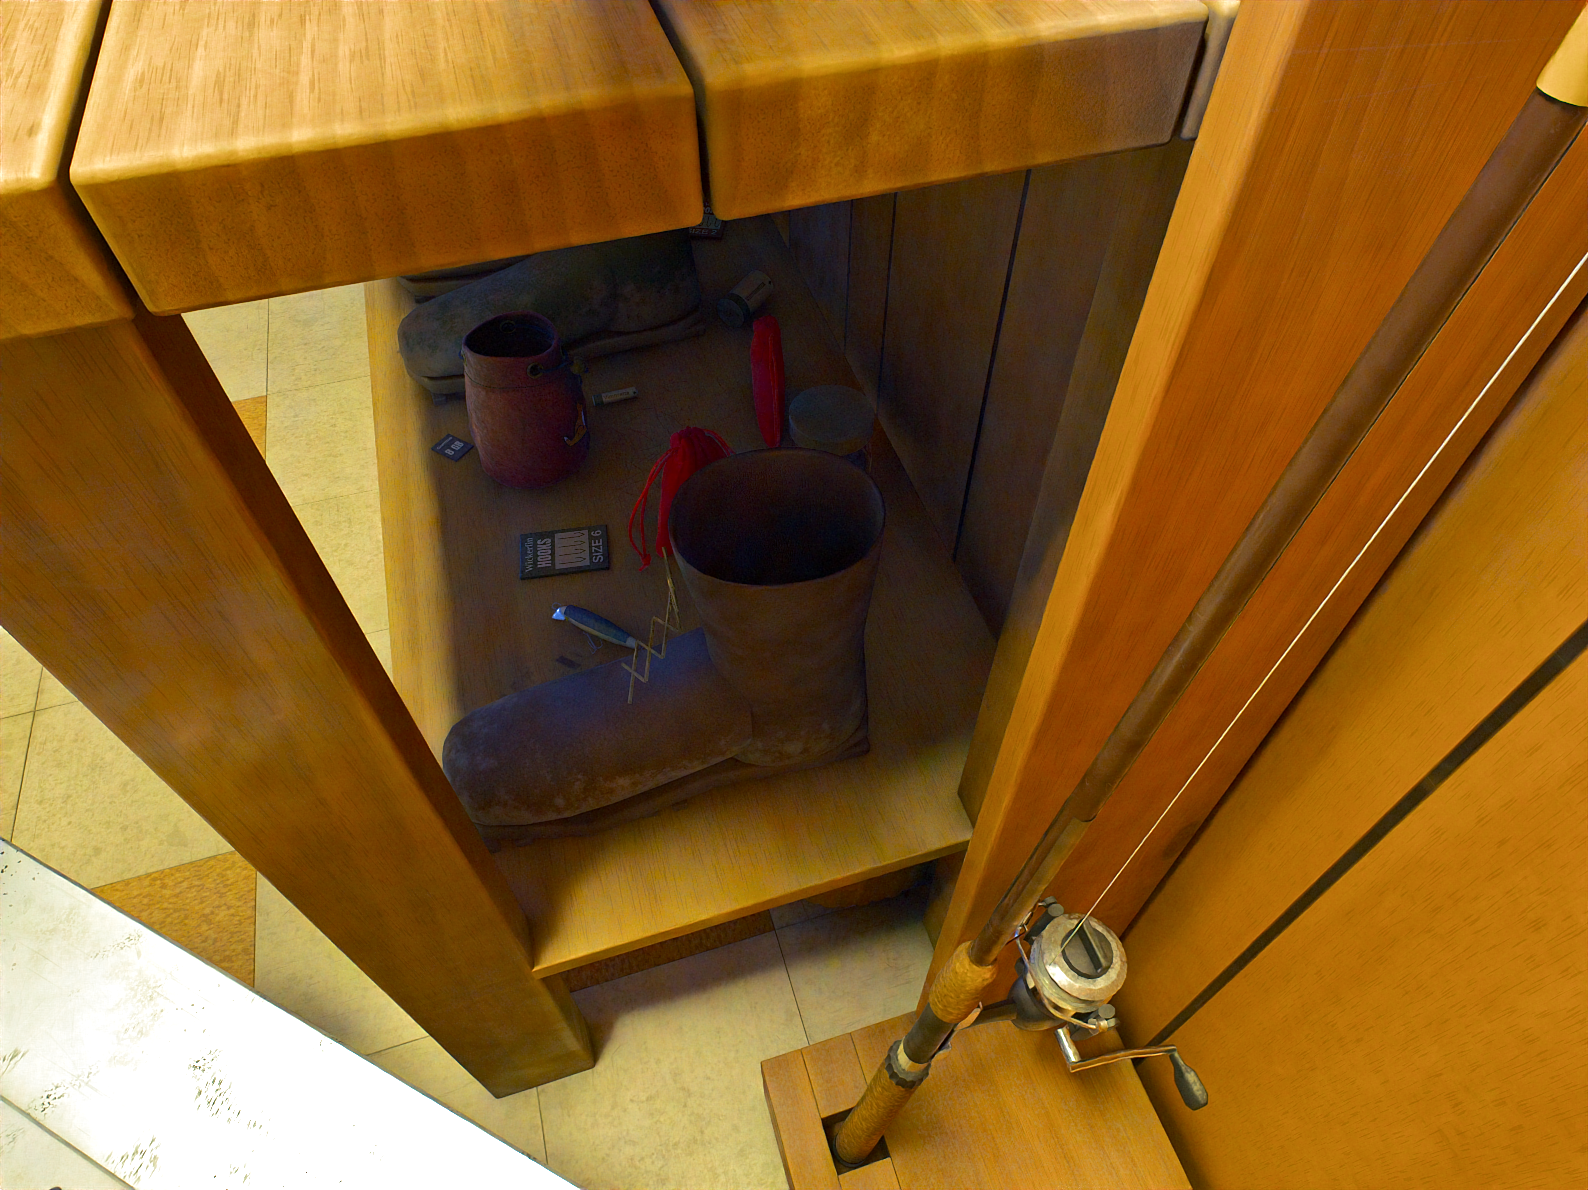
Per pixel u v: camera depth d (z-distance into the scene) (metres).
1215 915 0.615
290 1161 0.397
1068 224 0.592
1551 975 0.384
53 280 0.213
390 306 1.087
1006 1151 0.730
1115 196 0.539
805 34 0.236
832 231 1.034
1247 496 0.328
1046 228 0.617
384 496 0.913
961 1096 0.752
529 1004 0.697
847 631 0.621
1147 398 0.280
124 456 0.283
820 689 0.658
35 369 0.257
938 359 0.837
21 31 0.237
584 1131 0.827
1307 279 0.258
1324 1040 0.536
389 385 1.007
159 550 0.311
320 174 0.213
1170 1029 0.711
